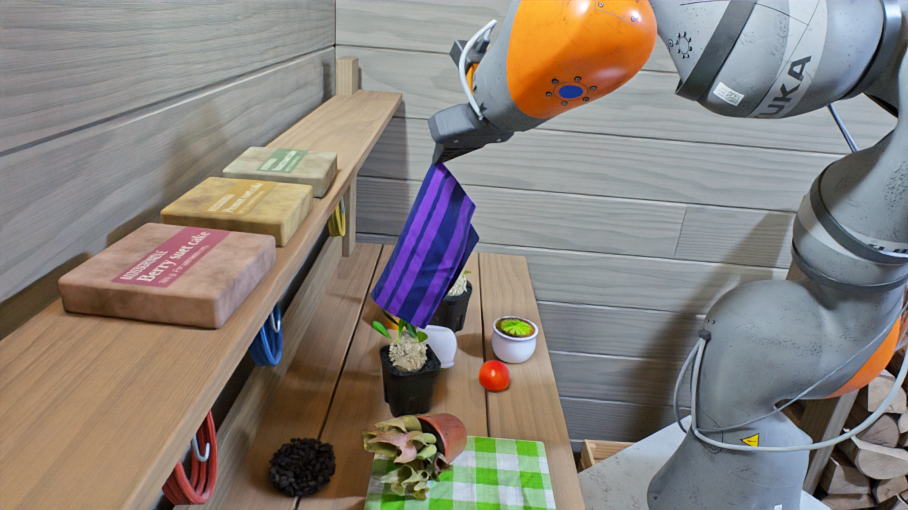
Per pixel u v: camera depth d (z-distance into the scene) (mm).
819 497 1479
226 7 777
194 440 501
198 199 563
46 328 392
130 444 301
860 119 1498
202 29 711
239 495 795
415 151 1573
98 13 505
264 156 722
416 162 1585
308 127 1020
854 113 1492
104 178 534
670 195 1596
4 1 400
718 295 1711
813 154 1539
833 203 672
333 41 1451
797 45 520
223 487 771
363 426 941
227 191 590
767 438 838
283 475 807
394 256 886
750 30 524
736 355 806
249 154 726
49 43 448
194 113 708
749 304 813
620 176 1580
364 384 1042
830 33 517
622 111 1511
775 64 527
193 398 338
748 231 1629
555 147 1555
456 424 860
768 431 838
